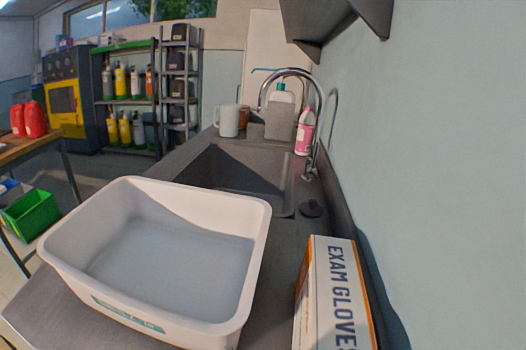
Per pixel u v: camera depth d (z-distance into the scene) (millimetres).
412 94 239
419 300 174
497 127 108
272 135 1099
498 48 93
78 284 198
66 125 2469
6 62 1759
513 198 91
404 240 229
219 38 2331
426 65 203
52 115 2399
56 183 1960
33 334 162
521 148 85
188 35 2045
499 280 90
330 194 586
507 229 93
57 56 1955
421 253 191
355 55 501
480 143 127
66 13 2095
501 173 104
